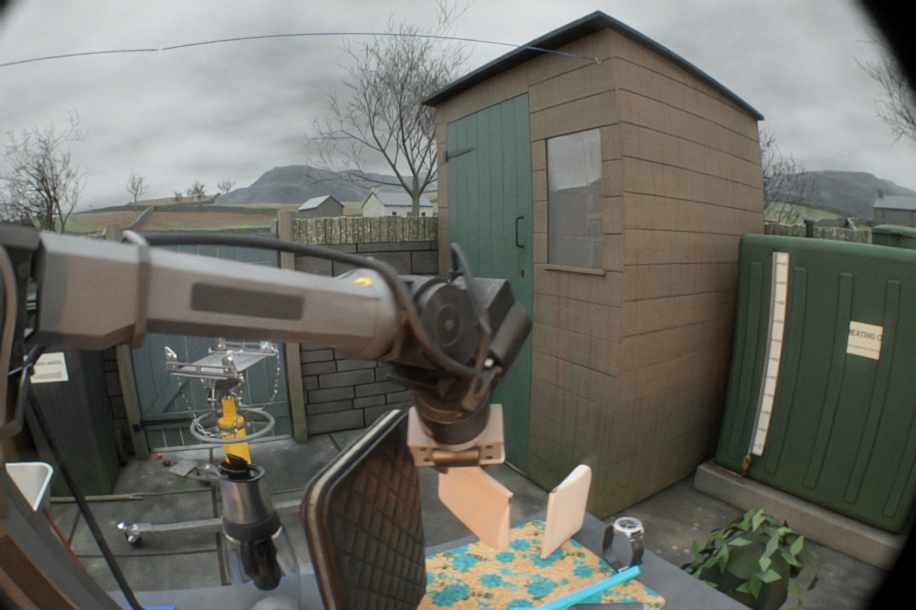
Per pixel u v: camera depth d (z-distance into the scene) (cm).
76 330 14.9
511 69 209.4
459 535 181.0
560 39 169.5
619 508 186.6
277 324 22.5
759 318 169.6
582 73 167.8
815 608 94.0
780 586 53.8
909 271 100.2
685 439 201.5
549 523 56.4
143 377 229.7
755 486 167.4
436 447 41.2
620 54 154.2
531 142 204.4
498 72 217.8
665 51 159.0
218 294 19.9
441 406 34.7
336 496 32.9
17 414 12.0
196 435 155.2
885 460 107.6
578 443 192.6
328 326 24.9
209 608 45.3
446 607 49.2
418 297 29.5
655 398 184.6
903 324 104.0
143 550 149.5
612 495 182.5
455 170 269.7
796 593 52.1
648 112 163.3
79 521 156.7
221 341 181.9
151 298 17.5
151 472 216.7
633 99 159.0
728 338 207.0
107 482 184.0
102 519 163.6
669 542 159.1
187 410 243.1
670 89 168.4
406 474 46.2
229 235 24.2
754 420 172.5
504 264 234.2
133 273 16.7
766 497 157.6
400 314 28.1
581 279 185.4
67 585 13.7
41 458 164.2
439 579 54.7
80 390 171.8
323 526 31.8
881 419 112.1
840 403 131.6
